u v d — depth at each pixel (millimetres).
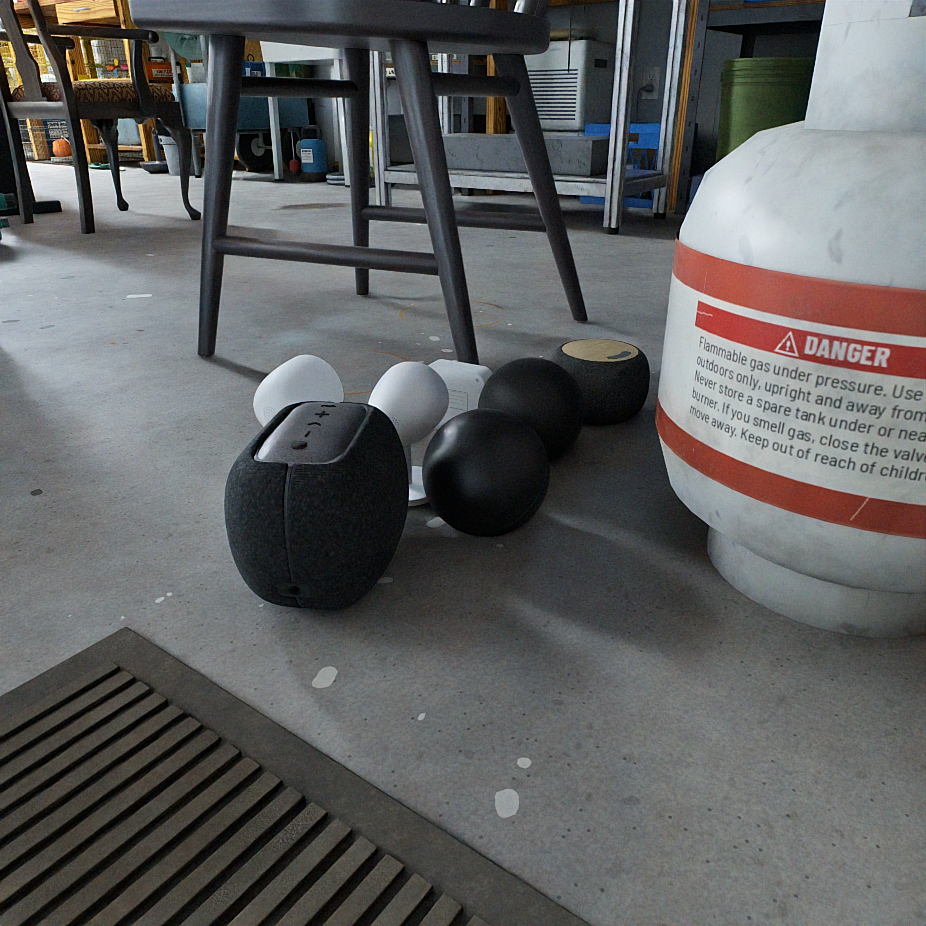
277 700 487
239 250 1059
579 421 785
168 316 1364
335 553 518
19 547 655
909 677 506
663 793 421
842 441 441
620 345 922
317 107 4131
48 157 5105
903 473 433
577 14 3084
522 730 463
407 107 893
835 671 511
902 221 395
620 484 762
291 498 504
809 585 545
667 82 2317
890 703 484
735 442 491
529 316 1360
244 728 460
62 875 369
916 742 454
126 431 886
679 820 405
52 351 1172
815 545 482
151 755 436
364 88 1265
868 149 419
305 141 3594
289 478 508
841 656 525
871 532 456
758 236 449
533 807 413
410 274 1694
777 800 417
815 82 458
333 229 2297
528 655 526
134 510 714
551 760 442
